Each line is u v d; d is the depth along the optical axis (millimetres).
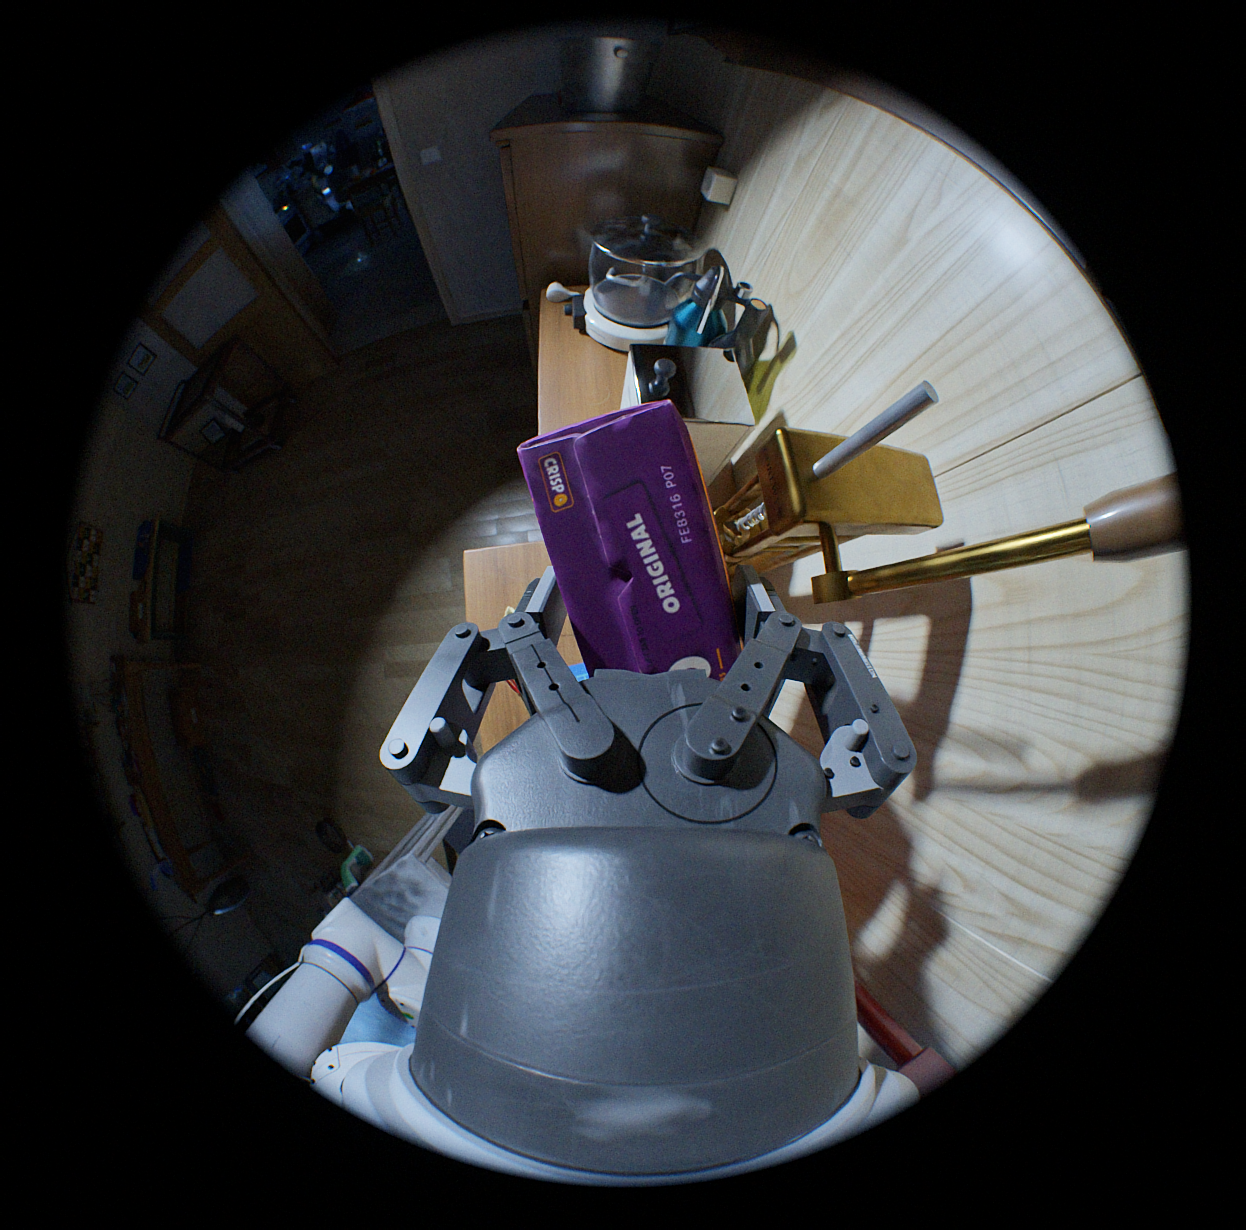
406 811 1251
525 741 77
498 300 1398
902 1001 116
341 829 1174
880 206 117
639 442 119
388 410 1404
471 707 109
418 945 446
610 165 315
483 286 1269
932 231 89
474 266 1117
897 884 217
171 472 893
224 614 1176
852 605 346
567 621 562
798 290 299
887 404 237
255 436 1163
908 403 82
